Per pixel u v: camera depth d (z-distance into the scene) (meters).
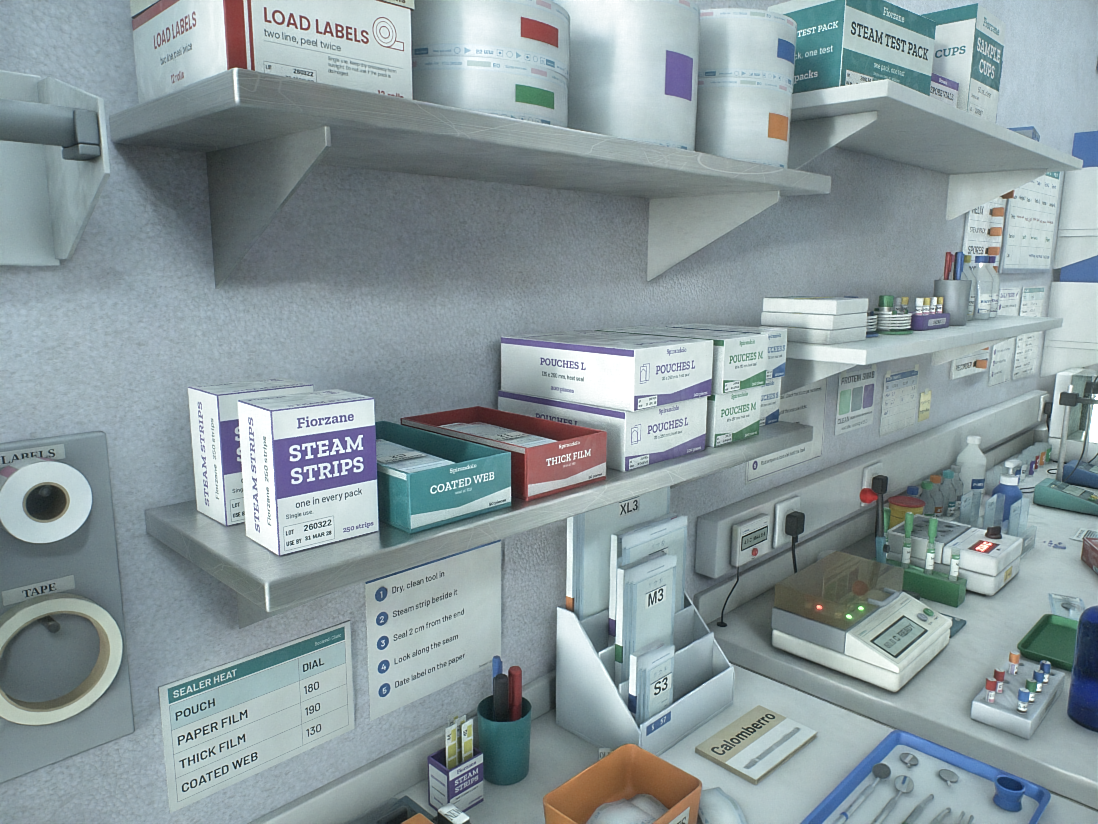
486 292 0.948
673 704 1.022
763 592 1.518
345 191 0.799
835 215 1.552
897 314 1.442
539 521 0.724
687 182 0.911
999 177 1.866
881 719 1.152
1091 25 2.673
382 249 0.838
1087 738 1.059
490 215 0.936
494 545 1.010
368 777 0.900
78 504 0.614
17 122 0.486
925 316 1.460
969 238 2.074
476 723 1.012
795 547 1.597
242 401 0.605
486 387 0.968
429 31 0.647
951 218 1.950
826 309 1.185
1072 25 2.516
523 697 0.988
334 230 0.796
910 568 1.531
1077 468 2.282
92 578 0.666
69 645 0.660
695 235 1.092
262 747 0.814
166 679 0.736
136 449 0.690
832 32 1.113
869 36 1.141
